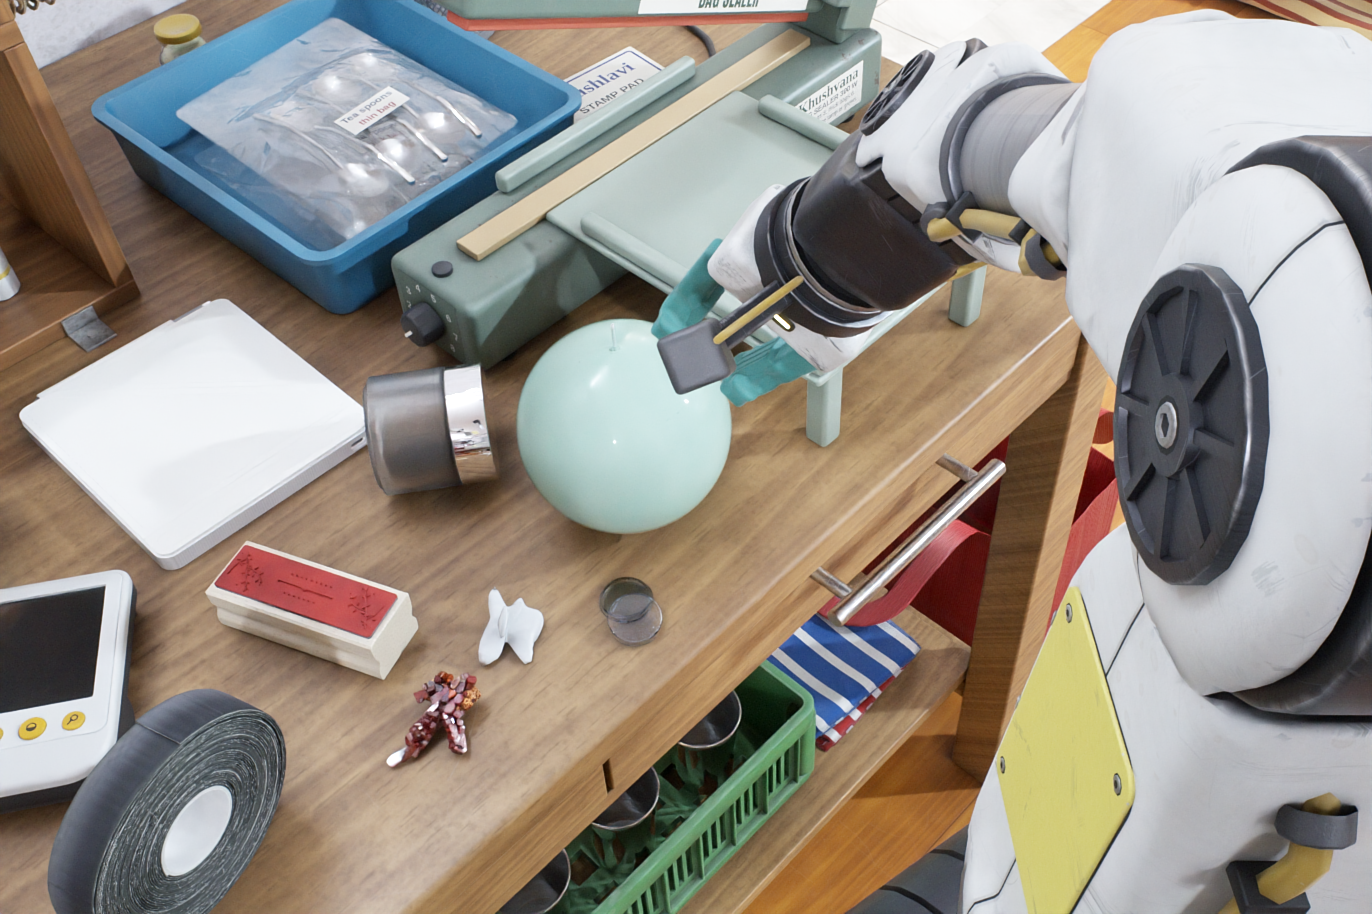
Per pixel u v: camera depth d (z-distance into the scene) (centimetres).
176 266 99.4
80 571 81.8
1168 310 23.5
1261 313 20.8
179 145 107.8
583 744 72.9
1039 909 32.0
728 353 56.5
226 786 65.6
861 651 143.1
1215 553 21.4
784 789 133.5
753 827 131.1
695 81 100.7
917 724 141.0
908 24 254.1
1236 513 20.8
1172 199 26.5
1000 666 138.3
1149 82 28.6
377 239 92.9
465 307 86.2
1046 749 31.5
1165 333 23.6
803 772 133.9
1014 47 45.4
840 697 139.1
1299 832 24.6
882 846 150.2
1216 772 24.6
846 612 86.4
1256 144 25.0
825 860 149.4
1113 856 28.1
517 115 106.8
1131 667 27.0
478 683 75.6
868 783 155.1
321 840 70.0
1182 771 25.2
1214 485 21.7
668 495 75.5
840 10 100.7
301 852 69.6
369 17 113.9
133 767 60.5
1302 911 25.9
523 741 73.1
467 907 78.5
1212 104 26.7
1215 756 24.4
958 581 160.6
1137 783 26.8
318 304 96.2
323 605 75.1
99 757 70.2
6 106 88.8
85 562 82.2
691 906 128.9
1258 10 251.3
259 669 76.8
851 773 137.0
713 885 130.1
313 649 76.4
